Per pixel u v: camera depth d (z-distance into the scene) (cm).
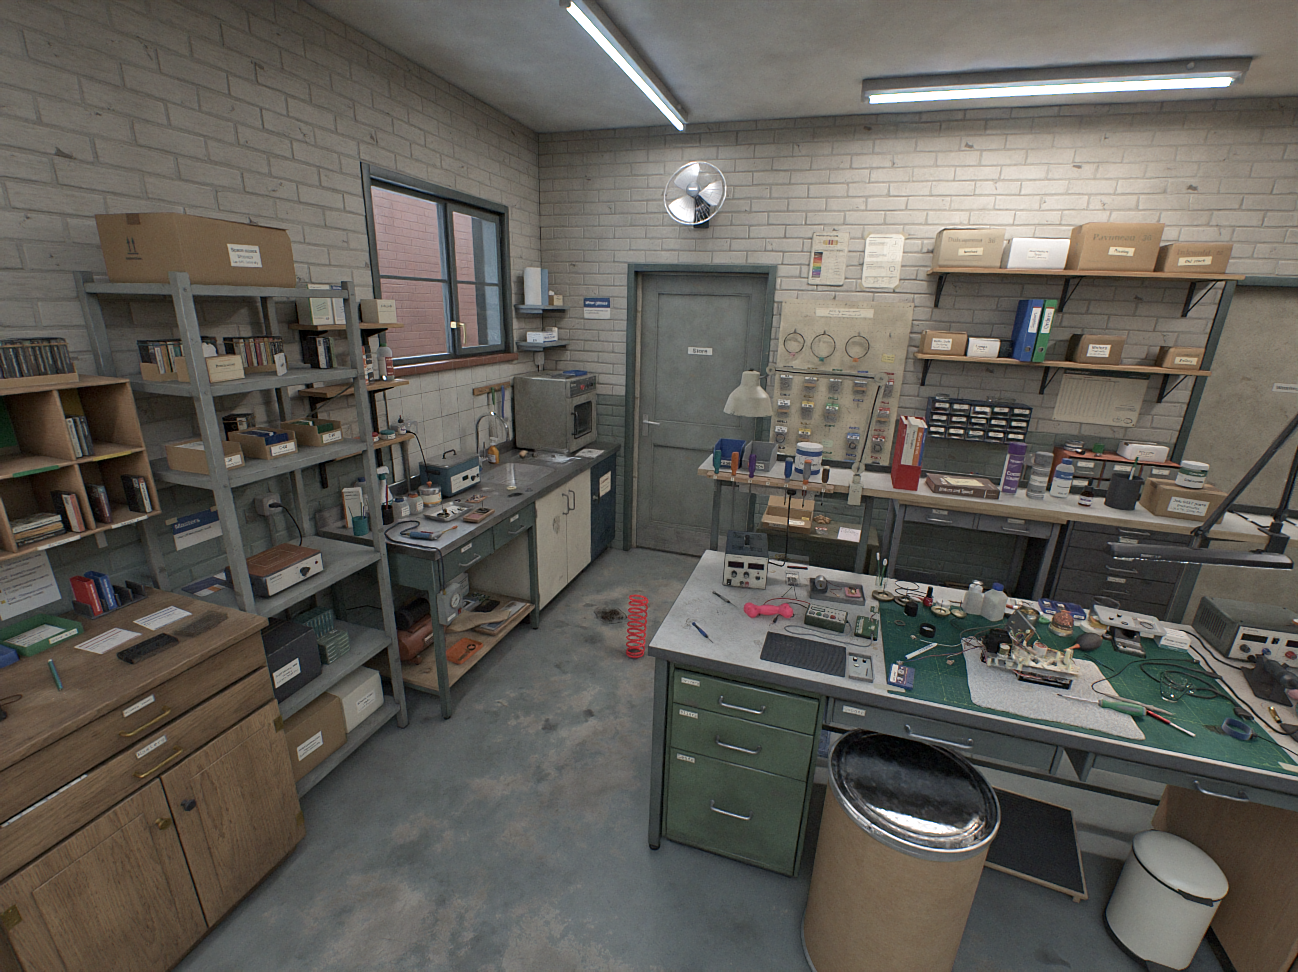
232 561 169.4
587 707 270.2
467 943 168.0
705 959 166.1
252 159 201.9
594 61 259.4
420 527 254.4
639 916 177.5
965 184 311.1
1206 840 177.7
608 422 418.5
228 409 205.9
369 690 238.8
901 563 381.3
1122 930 170.4
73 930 128.5
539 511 317.4
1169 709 149.7
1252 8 190.3
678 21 219.9
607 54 251.6
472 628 300.6
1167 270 275.9
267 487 224.4
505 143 342.7
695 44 239.0
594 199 376.0
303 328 219.6
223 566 210.9
